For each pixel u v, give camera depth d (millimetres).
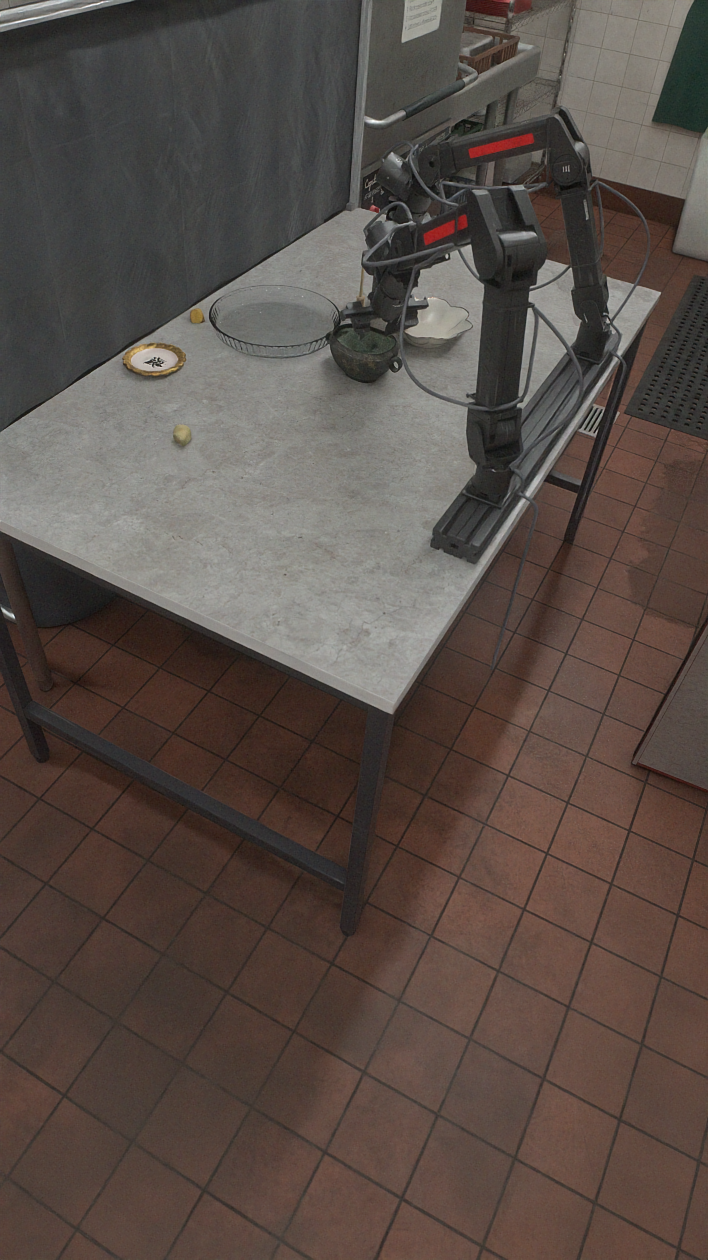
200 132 1648
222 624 1202
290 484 1430
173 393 1601
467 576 1301
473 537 1313
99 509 1355
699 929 1780
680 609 2456
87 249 1505
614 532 2680
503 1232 1384
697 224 4135
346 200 2281
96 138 1414
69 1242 1334
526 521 2689
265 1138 1462
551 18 4184
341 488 1431
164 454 1466
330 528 1358
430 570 1305
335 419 1573
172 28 1461
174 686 2144
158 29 1434
